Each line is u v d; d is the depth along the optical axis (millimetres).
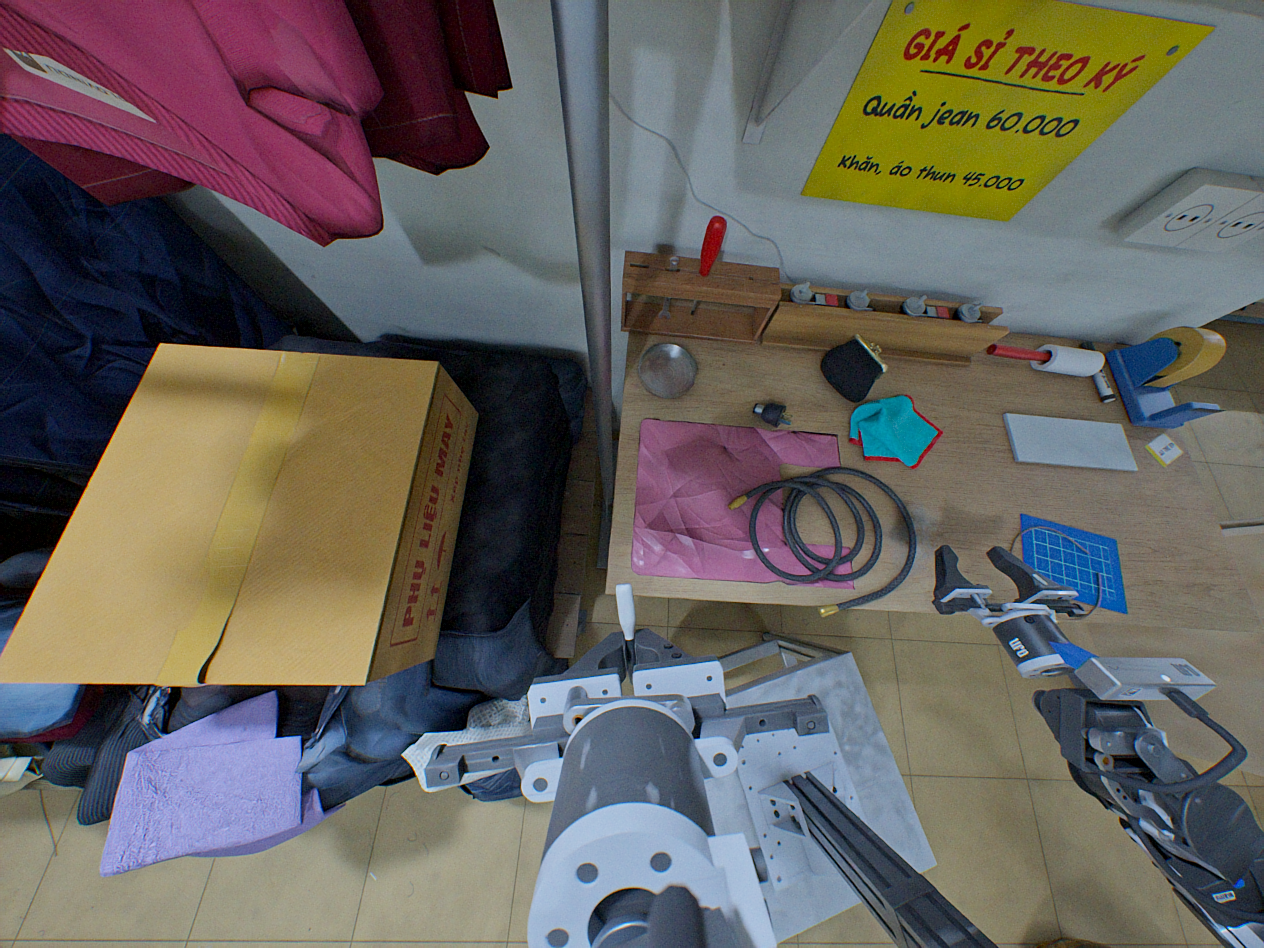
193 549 408
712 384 728
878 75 445
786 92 389
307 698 599
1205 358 709
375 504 438
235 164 240
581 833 105
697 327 753
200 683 371
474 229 673
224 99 215
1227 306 739
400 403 480
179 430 446
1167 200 539
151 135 235
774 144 520
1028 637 410
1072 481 727
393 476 450
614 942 99
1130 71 429
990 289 733
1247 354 1925
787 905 716
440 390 512
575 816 112
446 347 1021
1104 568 674
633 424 688
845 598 621
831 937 1070
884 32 411
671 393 690
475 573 577
